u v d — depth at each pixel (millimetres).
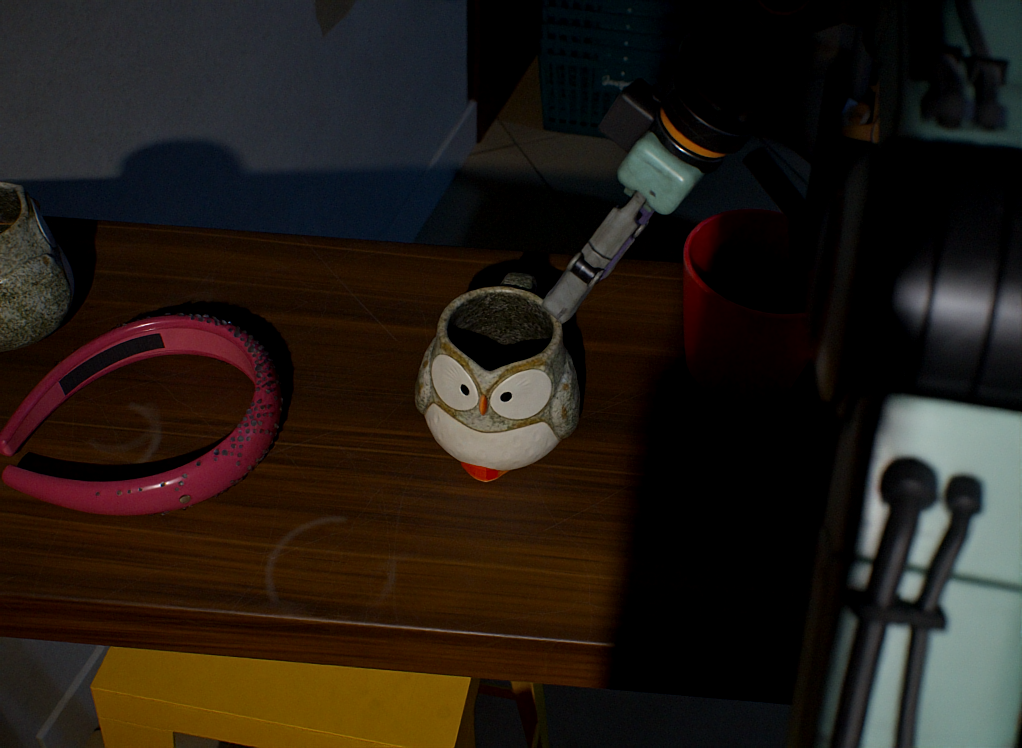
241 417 720
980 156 241
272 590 628
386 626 615
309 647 636
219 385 739
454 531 661
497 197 2626
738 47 468
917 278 228
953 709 237
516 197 2629
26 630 647
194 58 1483
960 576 236
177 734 1656
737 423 730
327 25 1841
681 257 2490
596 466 700
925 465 232
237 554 644
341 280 819
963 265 227
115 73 1328
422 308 800
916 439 236
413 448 706
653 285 826
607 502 680
